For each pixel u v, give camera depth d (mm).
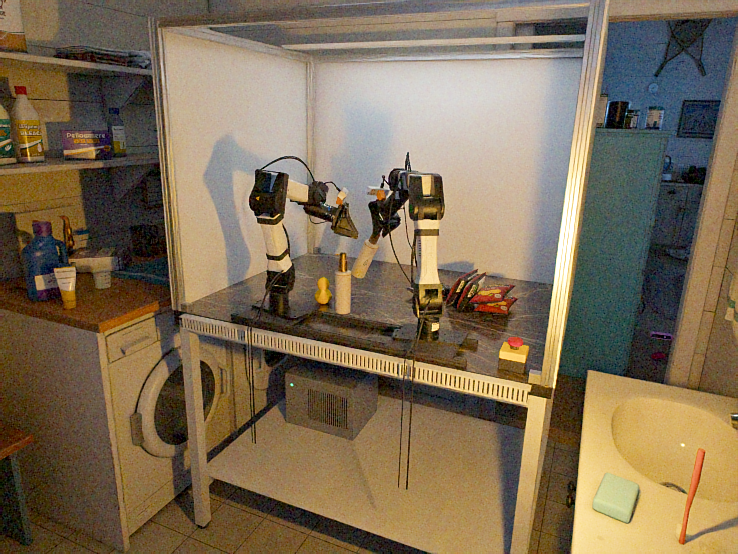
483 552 1654
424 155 2256
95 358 1691
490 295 1764
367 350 1505
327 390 2198
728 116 2020
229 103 1898
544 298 1991
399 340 1503
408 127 2253
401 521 1774
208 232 1886
